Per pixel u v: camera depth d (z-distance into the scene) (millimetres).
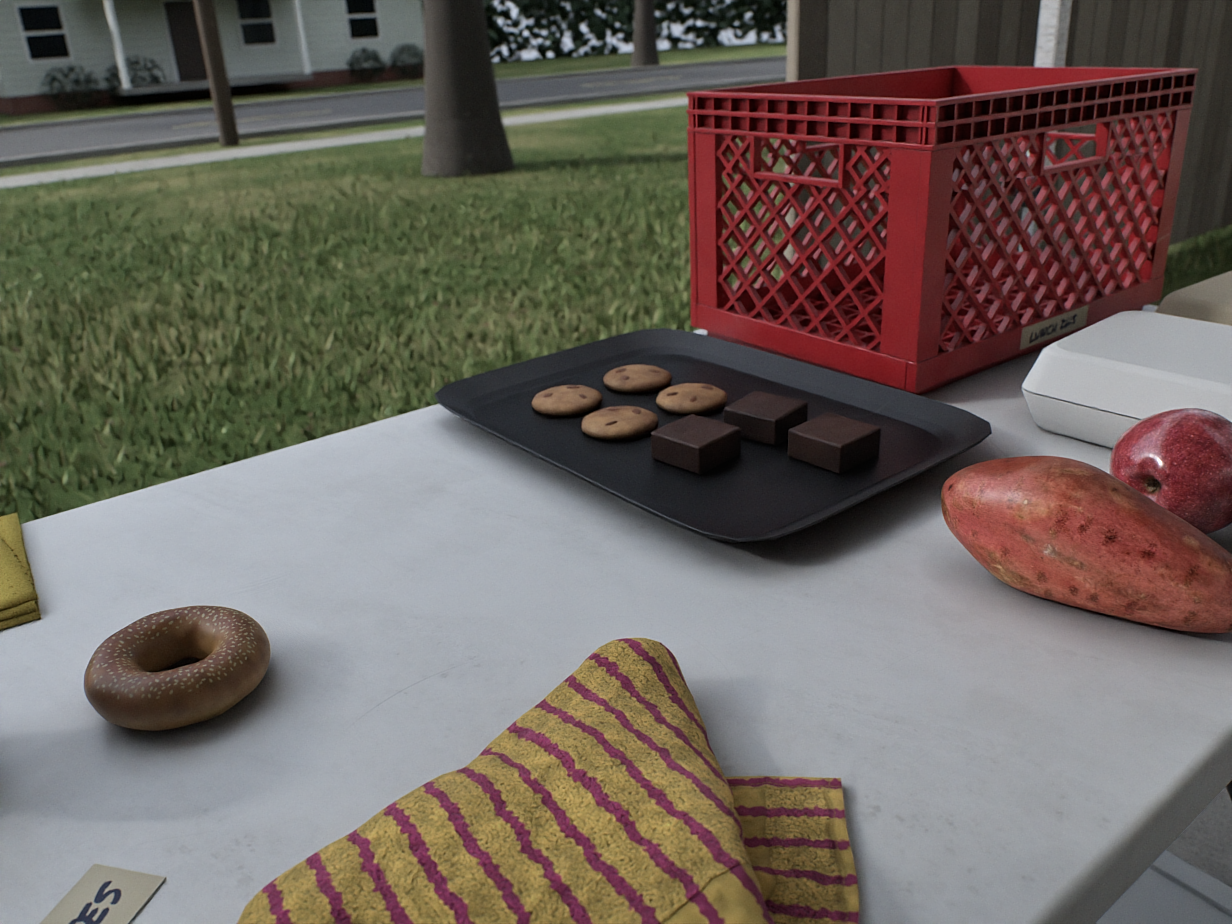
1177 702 537
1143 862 473
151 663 591
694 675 583
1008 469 627
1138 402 802
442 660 609
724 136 1065
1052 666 573
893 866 444
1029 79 1251
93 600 695
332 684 591
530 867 412
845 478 804
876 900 428
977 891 429
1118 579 581
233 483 869
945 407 887
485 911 390
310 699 579
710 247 1130
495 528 767
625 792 441
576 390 993
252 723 561
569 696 524
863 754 513
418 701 572
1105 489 593
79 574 731
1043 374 860
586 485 830
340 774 518
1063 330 1087
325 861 426
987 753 509
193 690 546
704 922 374
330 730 552
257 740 547
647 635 623
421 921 388
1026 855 446
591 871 409
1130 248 1142
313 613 666
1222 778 519
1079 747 509
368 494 835
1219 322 957
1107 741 512
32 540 786
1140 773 489
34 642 648
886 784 492
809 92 1184
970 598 643
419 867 412
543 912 391
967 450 857
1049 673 567
